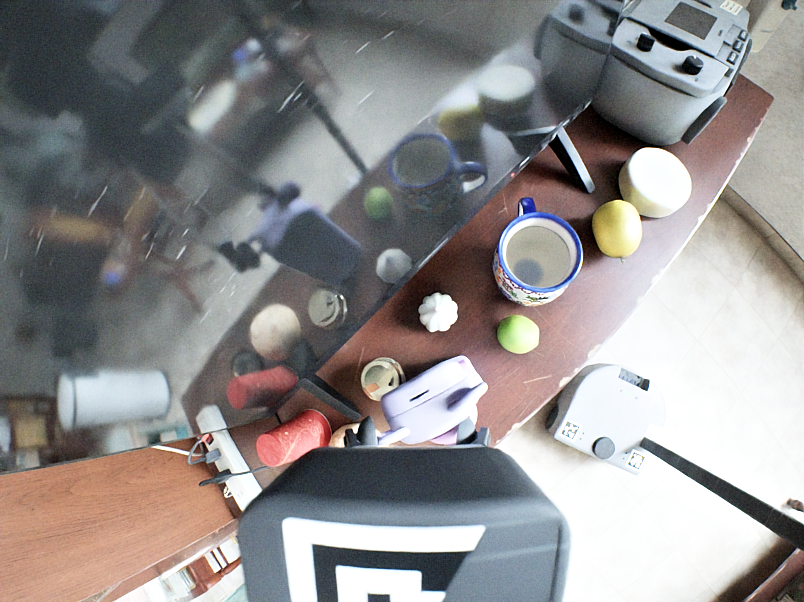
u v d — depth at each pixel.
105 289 0.098
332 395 0.387
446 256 0.407
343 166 0.151
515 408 0.340
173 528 0.378
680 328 0.769
